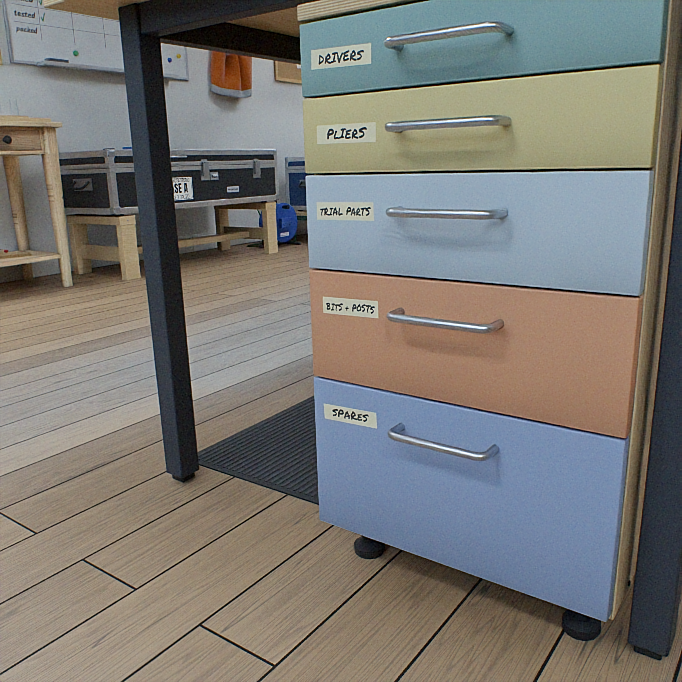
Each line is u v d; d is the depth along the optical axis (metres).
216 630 0.733
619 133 0.527
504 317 0.623
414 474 0.730
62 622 0.751
